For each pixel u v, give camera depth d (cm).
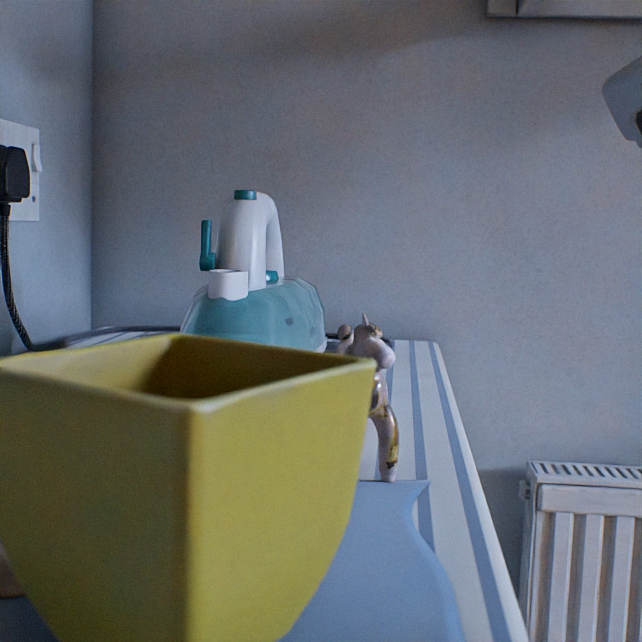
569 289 104.2
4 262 75.0
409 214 105.0
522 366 105.7
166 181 107.2
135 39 105.7
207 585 21.5
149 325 109.4
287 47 104.2
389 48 103.1
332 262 106.4
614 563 97.9
